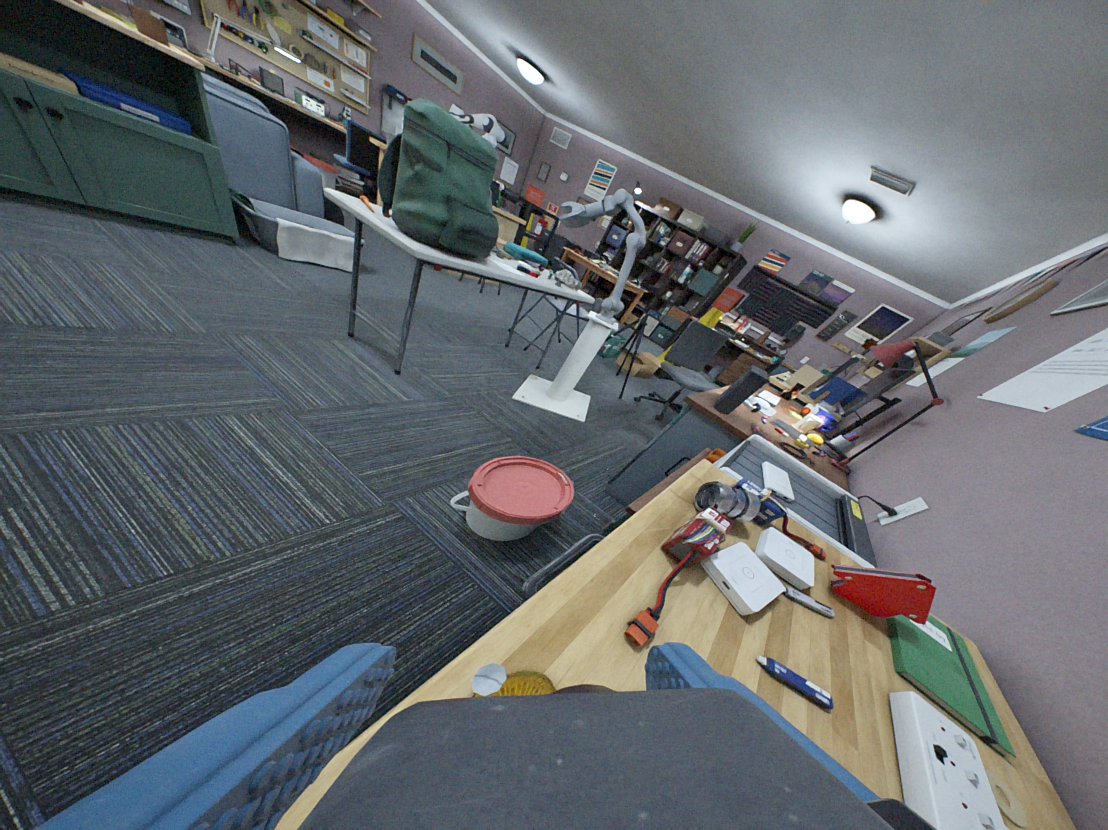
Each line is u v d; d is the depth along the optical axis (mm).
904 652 302
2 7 1133
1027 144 1422
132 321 1095
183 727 523
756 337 4754
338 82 3478
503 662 161
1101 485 483
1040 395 808
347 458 1045
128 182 1409
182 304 1260
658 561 265
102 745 481
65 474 705
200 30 2809
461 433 1387
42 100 1165
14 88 1121
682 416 1158
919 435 1107
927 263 2985
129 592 611
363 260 2450
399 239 1079
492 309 2888
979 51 1188
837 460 1316
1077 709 301
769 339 4681
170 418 898
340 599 746
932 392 1065
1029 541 483
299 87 3361
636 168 4631
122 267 1274
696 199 4427
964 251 2476
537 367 2274
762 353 4801
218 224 1668
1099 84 1094
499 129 2684
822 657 261
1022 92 1240
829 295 4113
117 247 1352
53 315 986
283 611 686
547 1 2285
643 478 1358
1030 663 354
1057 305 1312
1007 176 1633
